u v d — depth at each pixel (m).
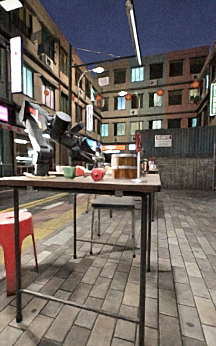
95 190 0.733
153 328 0.879
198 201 4.034
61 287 1.167
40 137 0.857
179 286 1.185
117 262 1.471
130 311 0.978
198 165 5.884
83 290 1.139
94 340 0.814
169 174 6.170
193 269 1.380
